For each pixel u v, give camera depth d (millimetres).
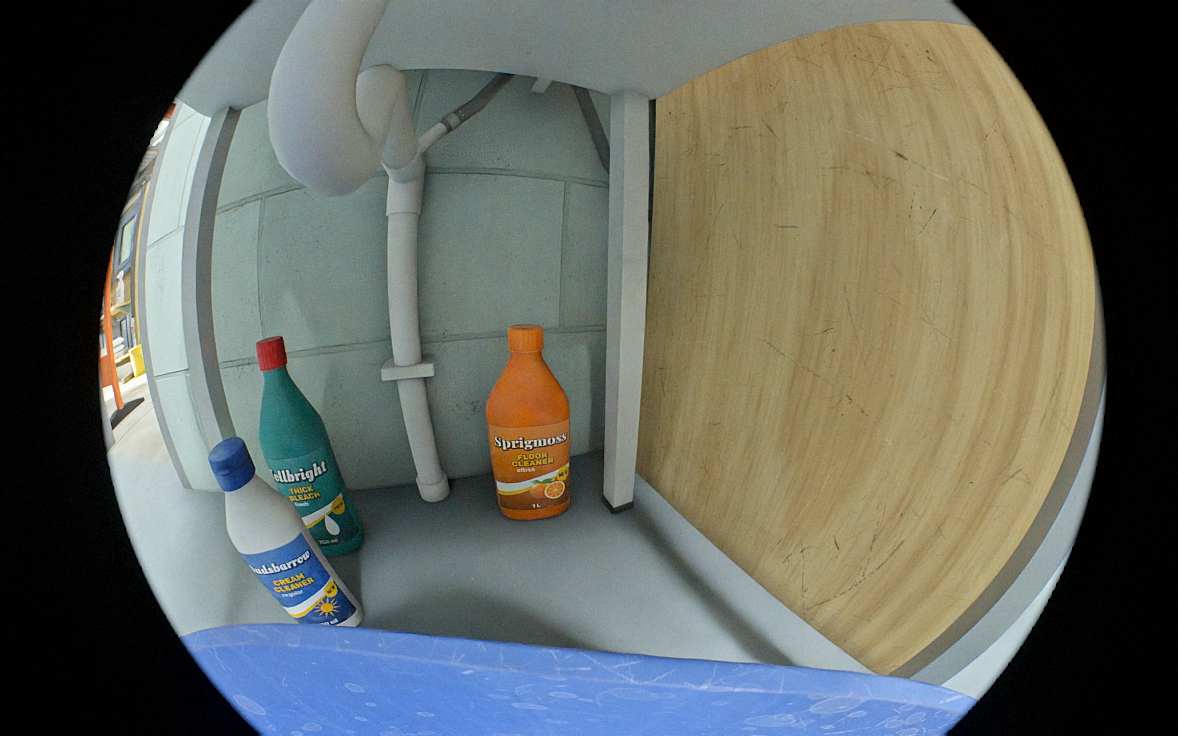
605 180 417
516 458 337
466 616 220
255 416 248
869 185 147
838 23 66
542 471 352
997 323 76
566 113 355
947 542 97
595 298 468
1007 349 69
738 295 287
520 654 53
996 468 72
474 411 426
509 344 322
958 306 104
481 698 52
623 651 203
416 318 323
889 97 97
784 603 232
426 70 240
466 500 393
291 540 124
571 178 393
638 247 301
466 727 58
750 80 204
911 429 143
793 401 242
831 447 207
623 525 376
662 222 375
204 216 79
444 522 344
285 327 258
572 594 268
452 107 282
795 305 232
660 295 398
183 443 144
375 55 115
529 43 157
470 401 419
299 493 200
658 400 425
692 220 327
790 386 244
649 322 426
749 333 281
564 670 50
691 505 375
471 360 405
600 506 411
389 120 103
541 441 340
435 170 306
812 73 145
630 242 295
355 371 327
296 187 213
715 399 330
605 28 141
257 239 200
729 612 237
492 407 324
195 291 91
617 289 314
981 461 85
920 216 117
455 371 398
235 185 145
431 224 328
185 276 77
